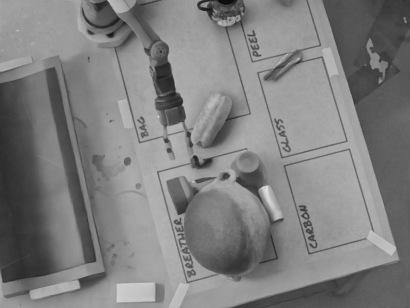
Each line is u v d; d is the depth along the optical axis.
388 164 3.796
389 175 3.792
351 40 3.831
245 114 2.863
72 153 2.766
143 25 2.484
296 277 2.832
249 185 2.792
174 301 2.807
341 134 2.873
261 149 2.857
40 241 2.767
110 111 2.845
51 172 2.773
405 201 3.787
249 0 2.894
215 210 2.633
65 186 2.762
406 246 3.772
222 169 2.846
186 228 2.705
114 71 2.856
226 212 2.623
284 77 2.879
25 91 2.796
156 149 2.842
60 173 2.766
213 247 2.652
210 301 2.814
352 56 3.825
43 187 2.776
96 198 2.822
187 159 2.844
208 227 2.646
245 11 2.890
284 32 2.891
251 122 2.862
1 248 2.734
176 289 2.811
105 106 2.846
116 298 2.801
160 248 2.819
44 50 2.851
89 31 2.805
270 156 2.857
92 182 2.825
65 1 2.867
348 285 3.455
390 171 3.794
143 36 2.495
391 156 3.799
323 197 2.854
